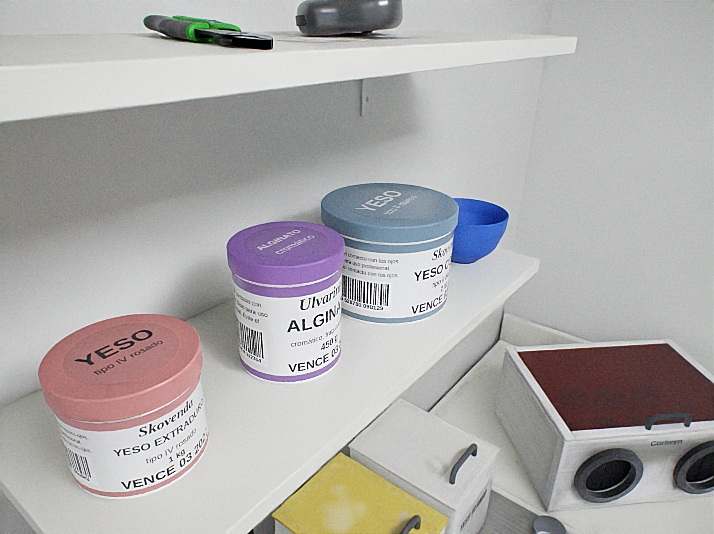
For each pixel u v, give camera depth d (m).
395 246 0.590
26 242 0.473
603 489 1.060
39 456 0.442
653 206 1.271
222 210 0.640
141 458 0.390
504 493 1.104
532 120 1.369
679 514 1.065
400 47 0.382
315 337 0.518
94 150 0.498
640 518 1.054
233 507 0.400
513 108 1.250
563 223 1.421
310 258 0.488
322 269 0.488
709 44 1.104
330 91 0.732
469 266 0.794
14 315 0.482
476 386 1.421
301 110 0.698
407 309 0.629
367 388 0.530
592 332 1.472
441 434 0.987
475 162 1.168
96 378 0.378
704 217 1.213
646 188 1.268
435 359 0.600
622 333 1.420
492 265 0.799
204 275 0.647
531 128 1.380
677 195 1.232
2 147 0.437
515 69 1.197
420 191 0.697
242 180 0.652
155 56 0.250
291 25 0.644
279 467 0.436
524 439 1.152
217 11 0.559
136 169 0.537
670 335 1.345
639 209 1.293
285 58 0.299
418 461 0.927
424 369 0.583
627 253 1.344
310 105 0.709
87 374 0.382
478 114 1.113
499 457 1.193
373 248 0.594
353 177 0.830
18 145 0.446
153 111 0.534
